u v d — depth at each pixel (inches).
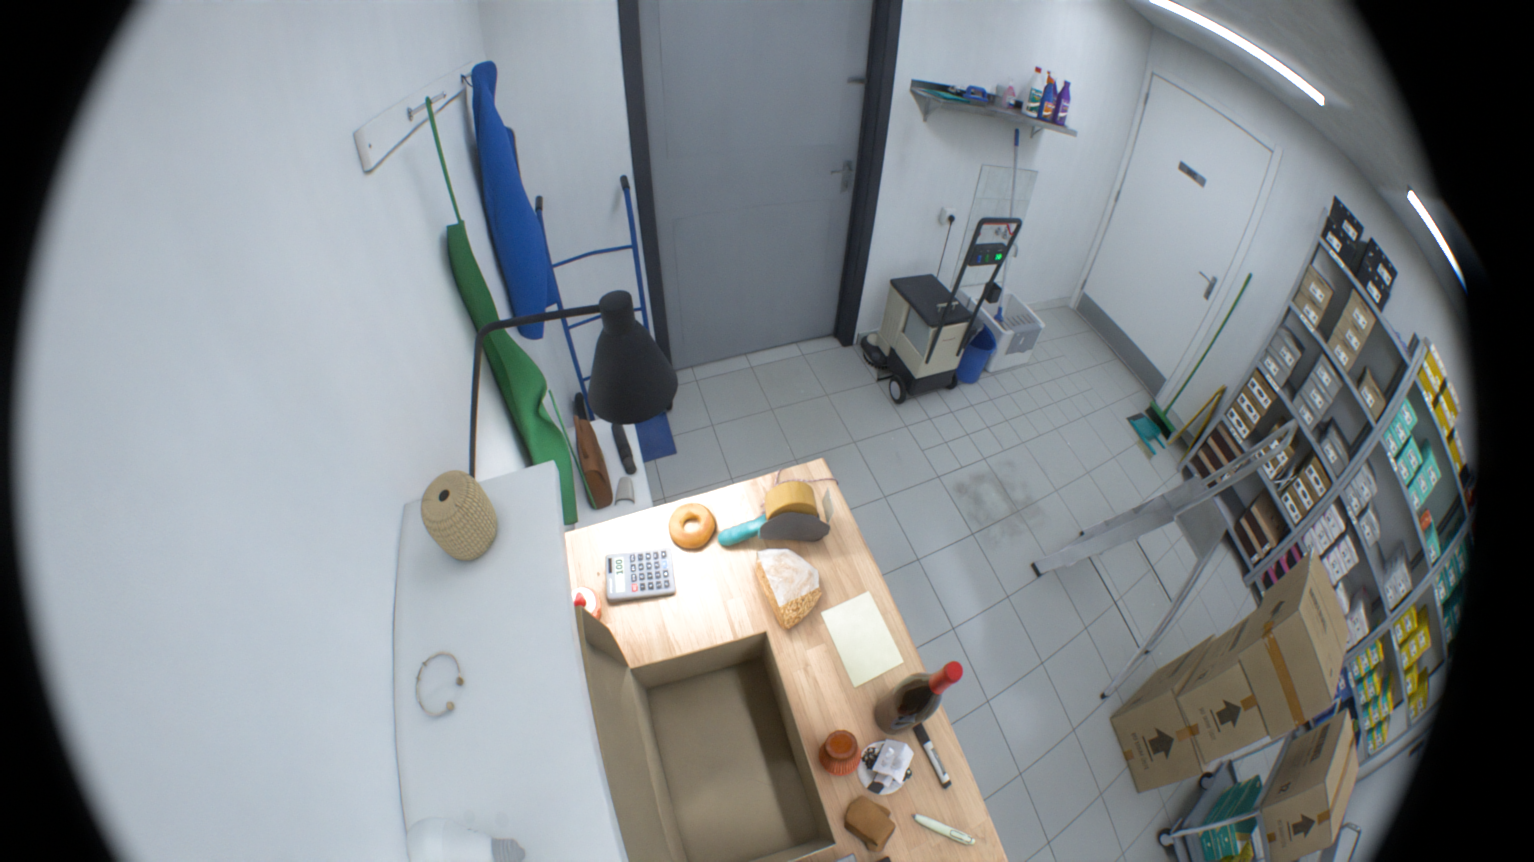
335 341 14.57
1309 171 30.22
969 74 66.25
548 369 71.94
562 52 48.25
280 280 10.47
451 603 16.13
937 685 22.49
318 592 10.93
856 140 76.76
